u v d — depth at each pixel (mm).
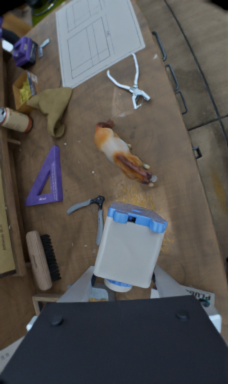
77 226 580
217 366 51
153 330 72
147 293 471
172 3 1296
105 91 533
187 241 426
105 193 532
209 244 404
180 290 141
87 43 567
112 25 522
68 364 57
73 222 587
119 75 511
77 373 54
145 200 474
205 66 1209
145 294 473
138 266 175
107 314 85
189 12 1238
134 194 488
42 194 635
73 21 601
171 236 444
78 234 578
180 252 433
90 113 558
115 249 175
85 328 76
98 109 544
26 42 648
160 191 457
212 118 1199
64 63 613
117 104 514
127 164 335
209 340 63
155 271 182
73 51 595
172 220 443
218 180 1186
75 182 584
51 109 565
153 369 54
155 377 51
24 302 625
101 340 69
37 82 674
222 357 54
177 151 438
